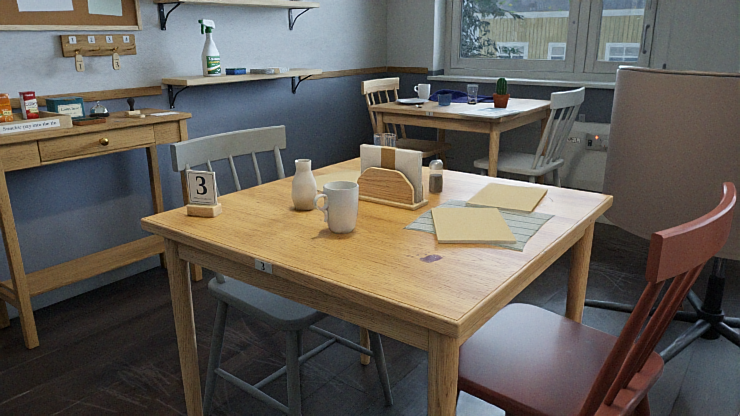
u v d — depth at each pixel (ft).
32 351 6.886
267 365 6.557
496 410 5.746
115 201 8.634
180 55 9.093
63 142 6.808
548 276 8.885
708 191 4.772
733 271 9.017
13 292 7.052
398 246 3.509
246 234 3.740
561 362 3.923
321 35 11.626
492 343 4.169
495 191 4.614
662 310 3.086
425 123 9.856
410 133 13.666
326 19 11.662
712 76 4.639
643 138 5.181
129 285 8.683
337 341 5.990
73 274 7.485
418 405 5.832
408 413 5.711
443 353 2.798
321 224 3.924
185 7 9.016
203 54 8.957
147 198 9.064
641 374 3.778
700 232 2.806
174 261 4.148
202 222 3.986
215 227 3.880
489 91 12.167
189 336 4.358
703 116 4.677
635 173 5.318
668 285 8.538
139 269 9.127
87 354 6.812
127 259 7.972
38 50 7.405
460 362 3.932
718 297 5.993
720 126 4.606
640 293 8.284
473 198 4.422
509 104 10.368
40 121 6.591
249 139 5.648
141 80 8.631
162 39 8.793
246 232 3.778
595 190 11.022
